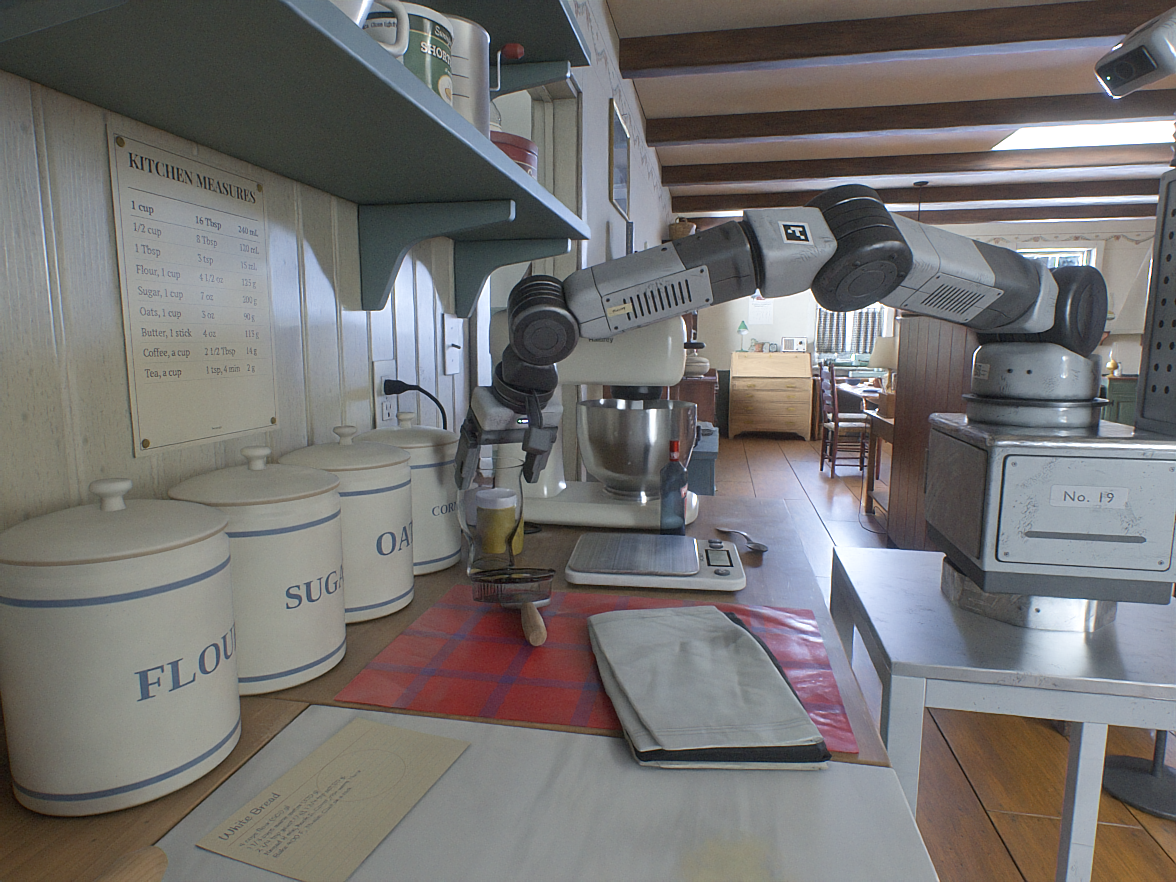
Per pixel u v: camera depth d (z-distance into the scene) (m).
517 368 0.734
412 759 0.506
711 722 0.523
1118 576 0.798
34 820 0.442
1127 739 2.163
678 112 4.433
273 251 0.811
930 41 3.098
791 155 5.453
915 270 0.725
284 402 0.839
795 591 0.848
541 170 2.476
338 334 0.955
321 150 0.707
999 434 0.806
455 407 1.388
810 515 4.928
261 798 0.461
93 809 0.443
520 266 2.994
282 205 0.825
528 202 0.973
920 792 1.908
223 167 0.722
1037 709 0.745
